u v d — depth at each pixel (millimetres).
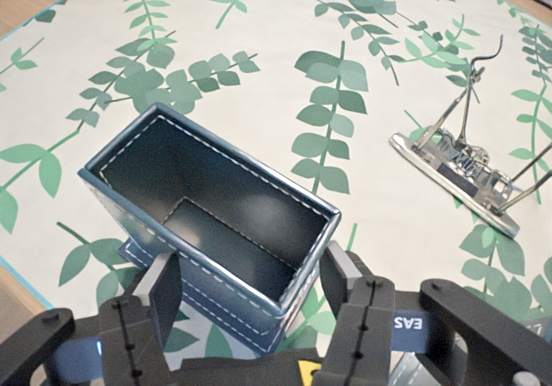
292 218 157
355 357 63
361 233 241
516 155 294
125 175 154
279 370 67
